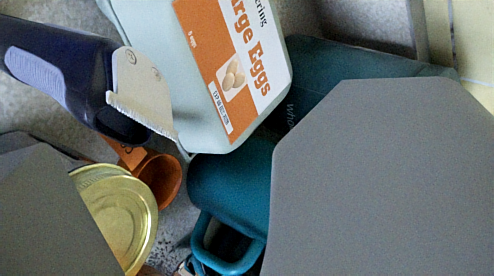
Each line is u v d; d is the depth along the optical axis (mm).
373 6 490
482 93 516
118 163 411
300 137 64
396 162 53
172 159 420
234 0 353
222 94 371
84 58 220
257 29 378
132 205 297
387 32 504
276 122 506
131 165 388
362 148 58
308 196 50
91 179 275
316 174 54
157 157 436
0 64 261
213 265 441
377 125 63
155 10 315
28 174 86
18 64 249
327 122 66
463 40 482
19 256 77
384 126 62
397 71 440
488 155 51
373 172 52
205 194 458
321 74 468
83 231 99
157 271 373
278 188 53
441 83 72
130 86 211
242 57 375
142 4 317
